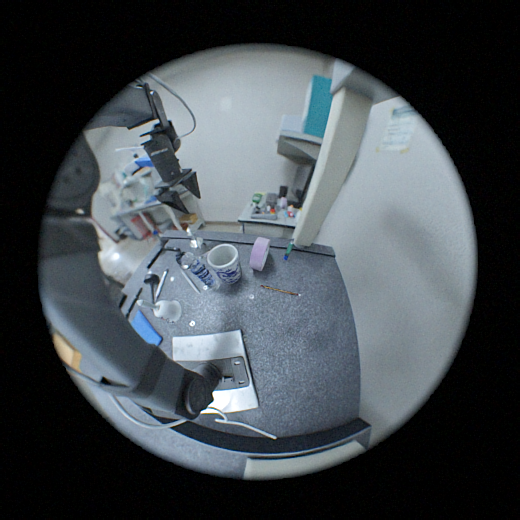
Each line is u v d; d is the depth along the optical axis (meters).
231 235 0.432
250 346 0.198
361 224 0.314
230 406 0.095
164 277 0.291
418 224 0.089
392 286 0.169
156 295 0.243
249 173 1.101
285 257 0.360
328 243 0.583
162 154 0.099
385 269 0.202
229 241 0.413
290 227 0.690
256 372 0.159
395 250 0.168
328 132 0.098
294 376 0.150
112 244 1.587
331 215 0.547
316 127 0.202
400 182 0.109
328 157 0.134
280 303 0.271
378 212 0.221
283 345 0.201
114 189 0.754
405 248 0.134
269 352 0.190
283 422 0.074
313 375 0.147
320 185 0.192
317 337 0.208
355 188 0.316
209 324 0.224
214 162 0.974
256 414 0.091
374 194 0.222
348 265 0.392
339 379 0.127
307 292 0.292
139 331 0.163
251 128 0.625
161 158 0.104
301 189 0.668
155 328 0.188
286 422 0.074
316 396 0.110
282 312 0.255
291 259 0.374
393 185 0.136
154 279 0.250
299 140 0.276
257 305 0.266
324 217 0.263
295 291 0.294
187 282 0.294
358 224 0.331
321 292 0.291
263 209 0.716
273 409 0.099
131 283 0.258
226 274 0.248
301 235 0.340
